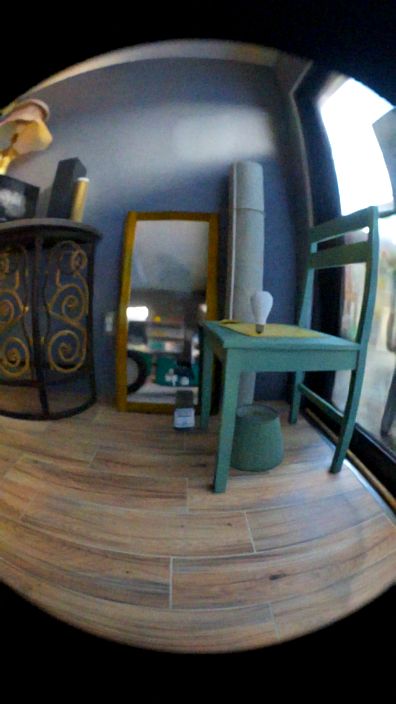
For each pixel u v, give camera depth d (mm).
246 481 682
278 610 227
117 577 312
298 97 799
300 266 1160
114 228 1114
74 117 907
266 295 595
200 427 1004
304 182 987
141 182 1069
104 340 1226
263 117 988
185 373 955
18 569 222
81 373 1047
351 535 394
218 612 241
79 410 1044
